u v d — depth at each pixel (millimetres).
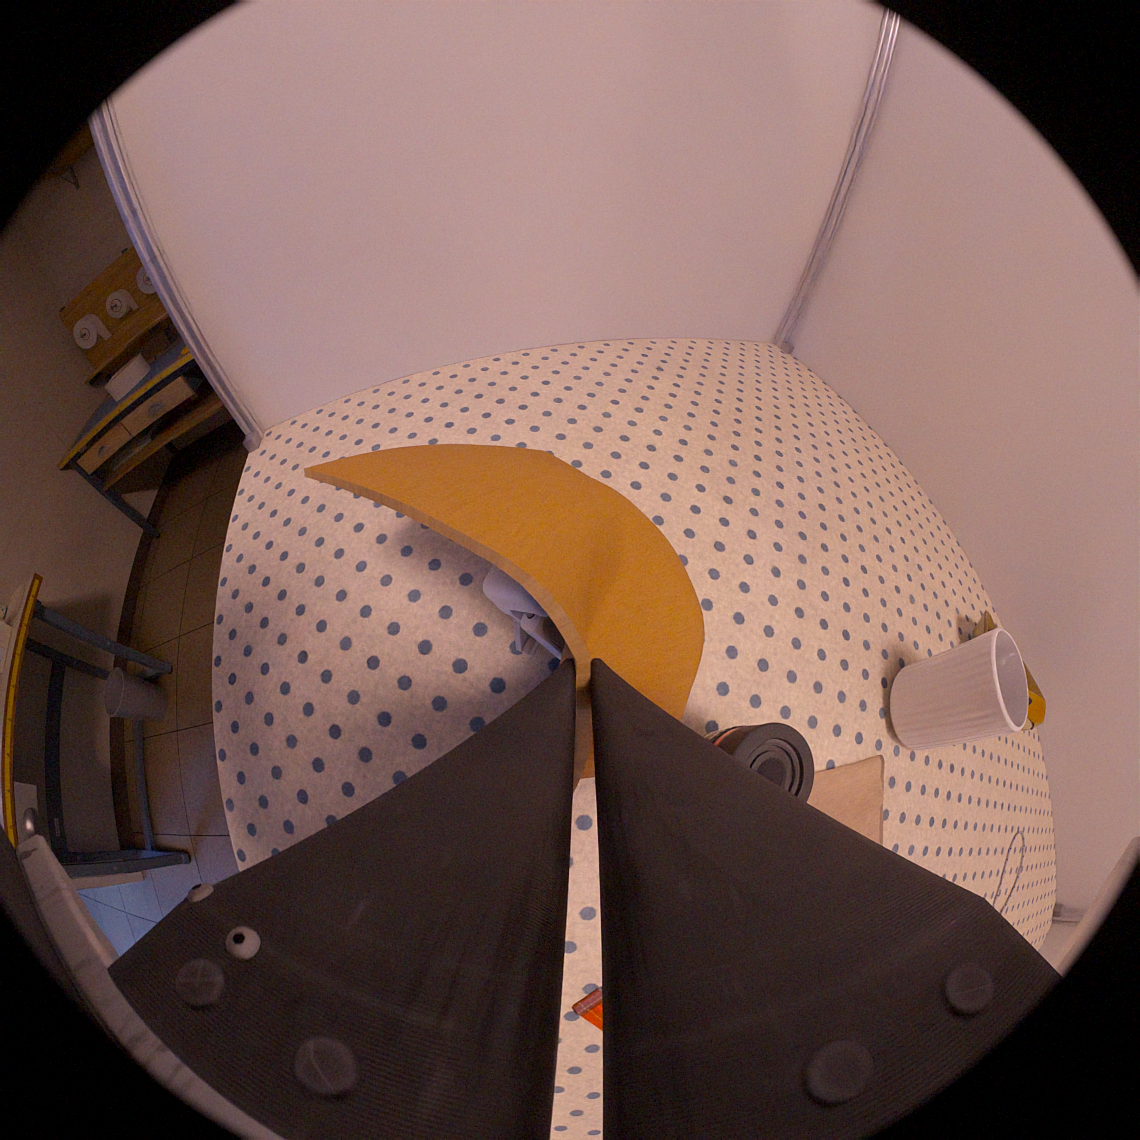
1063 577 126
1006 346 129
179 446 1408
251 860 129
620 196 243
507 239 266
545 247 286
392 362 349
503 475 130
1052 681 136
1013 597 210
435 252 253
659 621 187
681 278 359
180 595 1044
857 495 312
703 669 217
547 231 269
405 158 152
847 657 220
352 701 197
